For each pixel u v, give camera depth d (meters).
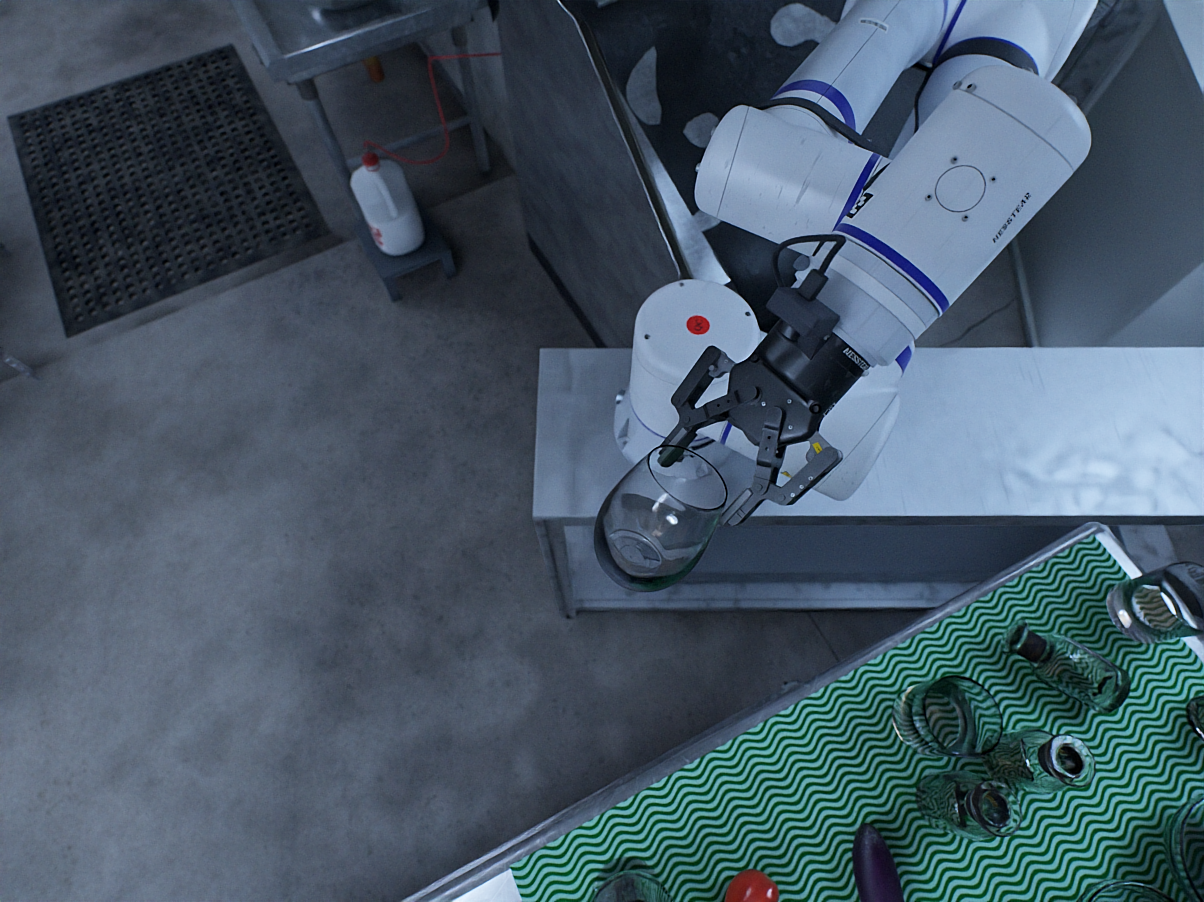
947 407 1.104
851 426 0.789
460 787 1.602
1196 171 1.566
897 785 0.805
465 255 2.314
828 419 0.795
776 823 0.788
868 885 0.727
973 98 0.435
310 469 1.963
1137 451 1.069
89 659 1.730
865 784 0.805
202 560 1.844
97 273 2.267
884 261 0.466
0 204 2.419
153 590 1.808
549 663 1.725
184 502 1.918
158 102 2.649
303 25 1.464
